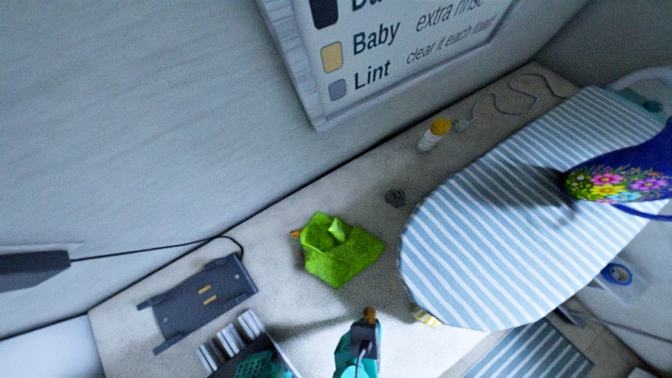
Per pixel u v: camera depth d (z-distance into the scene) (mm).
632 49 385
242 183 269
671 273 595
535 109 462
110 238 209
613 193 206
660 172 169
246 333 308
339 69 176
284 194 399
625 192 196
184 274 342
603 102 329
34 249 159
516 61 477
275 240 362
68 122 104
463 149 424
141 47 95
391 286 330
